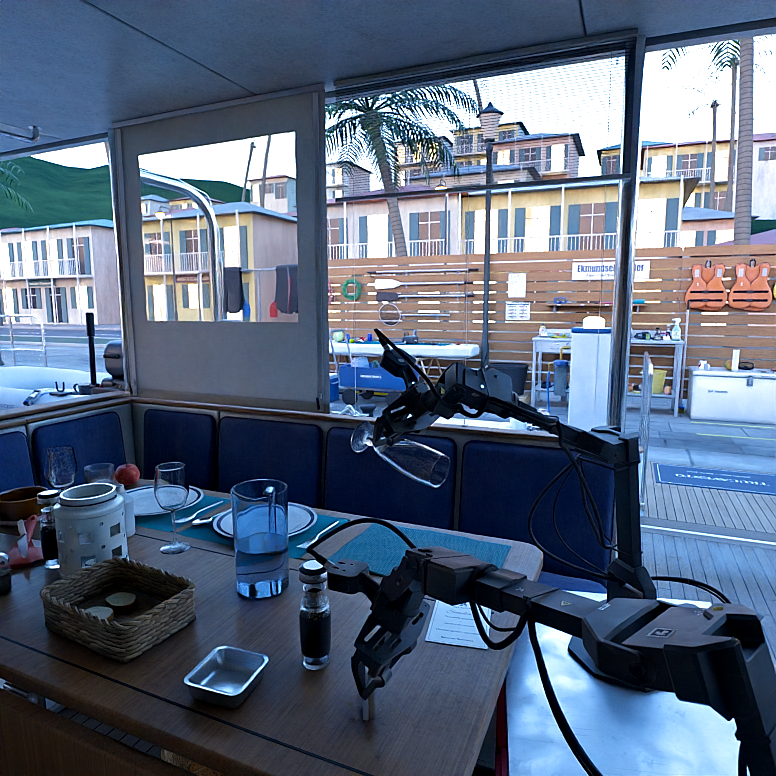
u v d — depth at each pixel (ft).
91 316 9.088
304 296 7.048
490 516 6.122
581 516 5.757
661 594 8.222
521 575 1.966
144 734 2.469
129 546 4.311
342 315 28.431
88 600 3.459
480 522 6.175
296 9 4.891
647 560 9.324
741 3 4.746
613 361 5.848
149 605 3.406
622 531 3.349
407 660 2.925
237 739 2.385
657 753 2.695
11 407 11.500
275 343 7.318
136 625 2.900
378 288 27.266
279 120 6.852
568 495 5.794
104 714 2.566
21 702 2.746
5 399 11.726
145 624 2.957
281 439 7.221
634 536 3.280
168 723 2.475
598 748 2.733
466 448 6.269
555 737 2.808
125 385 8.736
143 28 5.197
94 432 7.644
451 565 2.009
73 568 3.625
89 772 2.499
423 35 5.386
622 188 5.593
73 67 6.034
